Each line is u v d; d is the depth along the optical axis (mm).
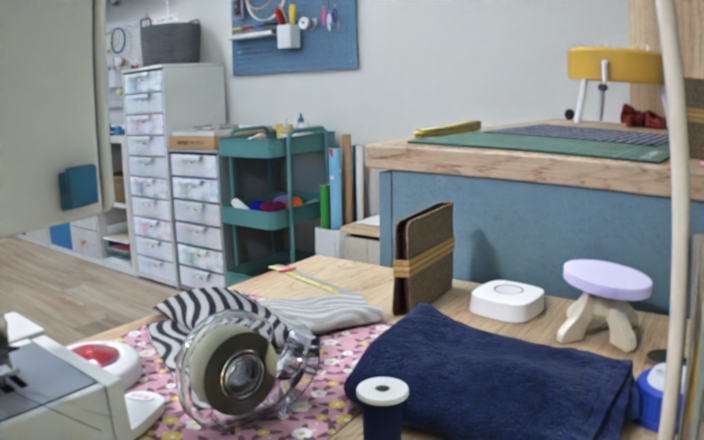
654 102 1214
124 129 3166
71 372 256
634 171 547
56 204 205
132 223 3115
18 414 217
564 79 2056
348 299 612
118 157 3414
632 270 491
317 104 2746
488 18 2175
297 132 2428
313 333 520
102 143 218
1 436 204
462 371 377
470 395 362
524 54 2126
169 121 2801
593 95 2004
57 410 226
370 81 2553
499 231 656
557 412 339
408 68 2431
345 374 452
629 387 353
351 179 2532
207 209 2716
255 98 2966
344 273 702
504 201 645
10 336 294
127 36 3471
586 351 436
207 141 2618
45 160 199
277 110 2896
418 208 712
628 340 459
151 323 535
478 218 668
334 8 2506
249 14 2844
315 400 414
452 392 367
